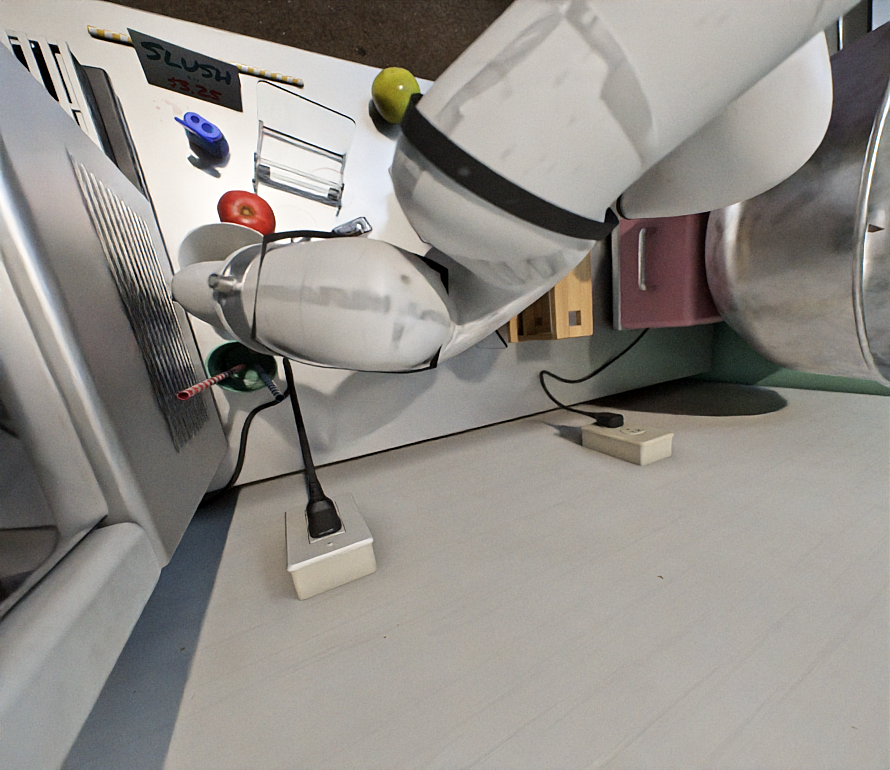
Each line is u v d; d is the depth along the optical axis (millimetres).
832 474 426
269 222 417
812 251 384
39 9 341
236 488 558
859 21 970
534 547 342
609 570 302
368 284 144
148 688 234
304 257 155
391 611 280
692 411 735
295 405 386
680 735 181
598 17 96
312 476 323
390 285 147
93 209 235
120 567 164
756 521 350
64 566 154
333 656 245
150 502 209
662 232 623
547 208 125
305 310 152
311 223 478
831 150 356
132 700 227
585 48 99
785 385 872
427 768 177
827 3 99
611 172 123
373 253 147
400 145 125
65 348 176
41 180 182
